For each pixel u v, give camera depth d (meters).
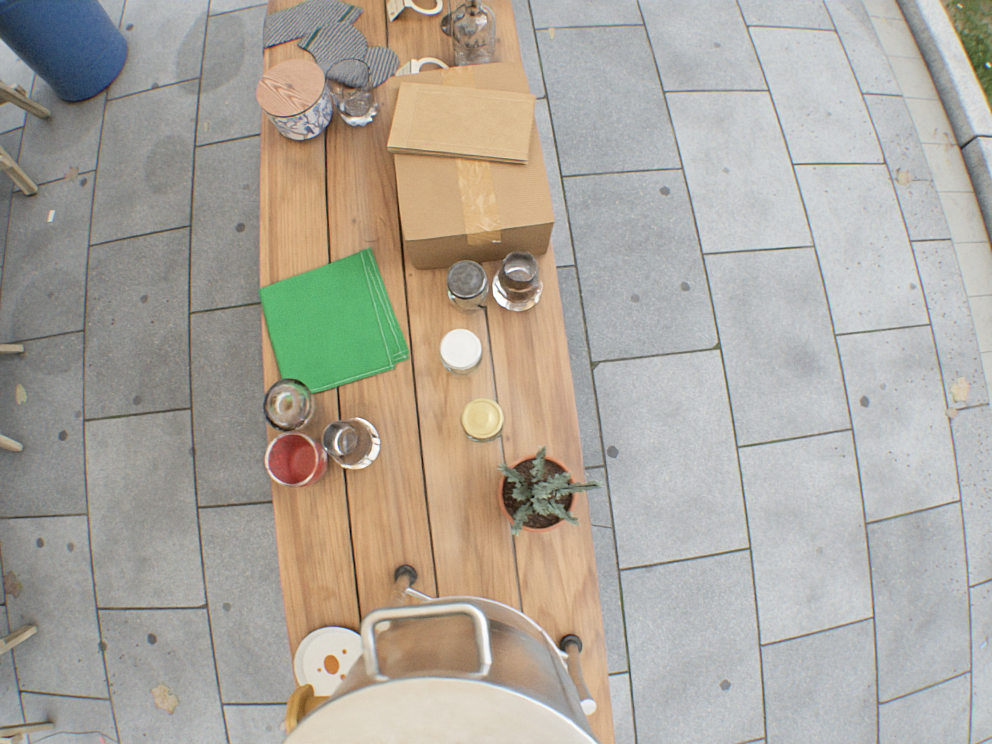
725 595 1.708
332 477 0.978
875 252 1.893
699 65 2.010
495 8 1.133
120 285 1.870
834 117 1.983
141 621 1.686
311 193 1.062
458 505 0.971
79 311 1.855
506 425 0.993
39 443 1.778
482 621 0.469
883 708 1.633
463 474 0.979
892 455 1.776
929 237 1.906
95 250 1.892
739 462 1.777
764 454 1.779
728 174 1.935
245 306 1.856
